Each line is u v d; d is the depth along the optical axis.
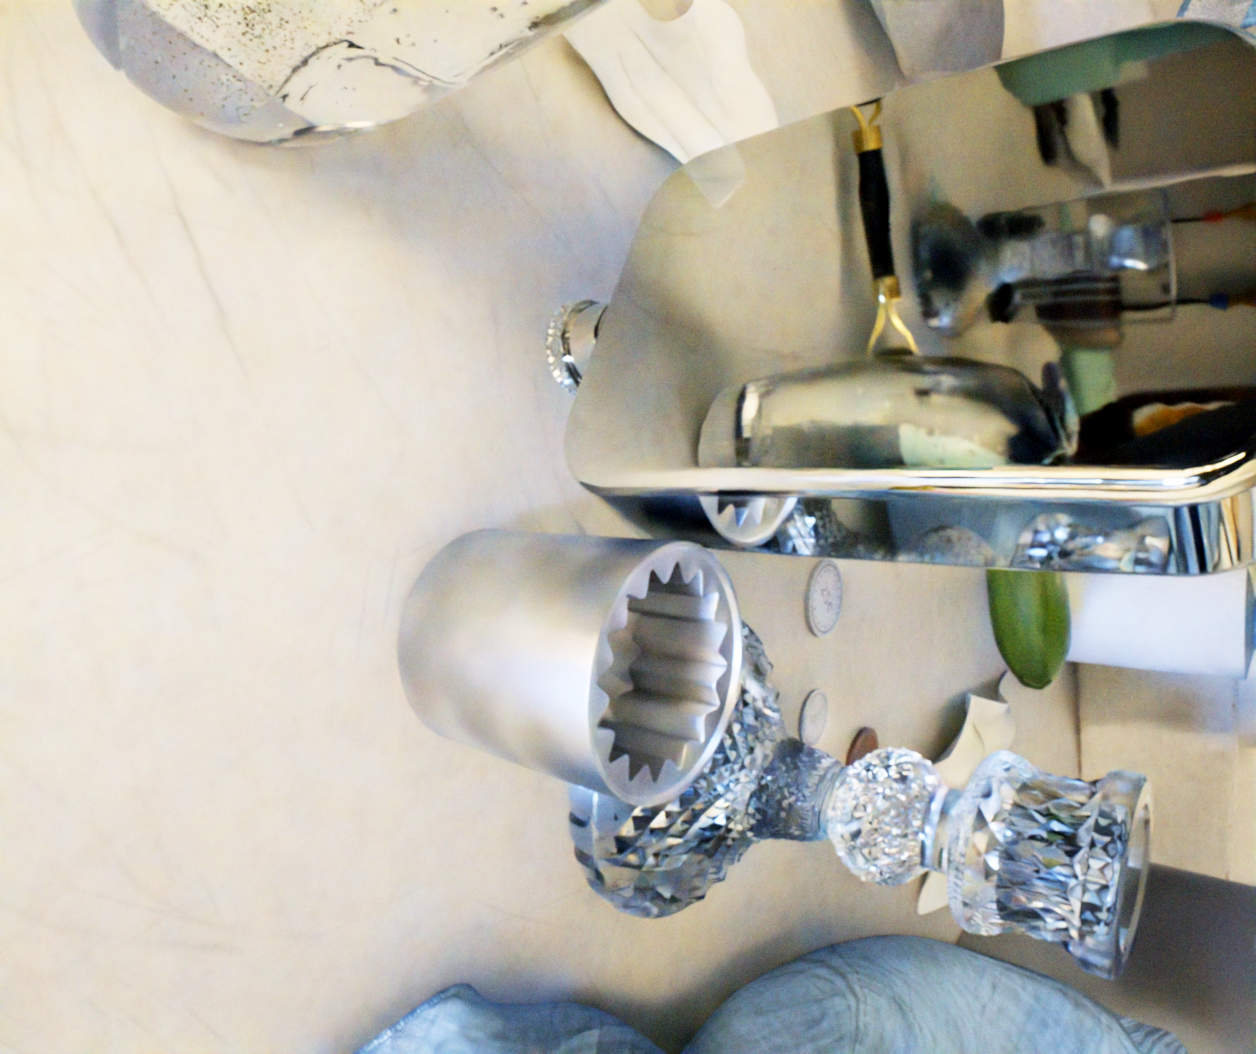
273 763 0.139
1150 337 0.073
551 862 0.171
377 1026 0.145
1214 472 0.063
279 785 0.139
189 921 0.128
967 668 0.311
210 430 0.138
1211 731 0.359
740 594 0.212
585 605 0.120
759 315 0.123
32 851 0.117
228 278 0.141
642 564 0.121
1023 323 0.086
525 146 0.180
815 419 0.105
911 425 0.093
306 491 0.146
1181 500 0.066
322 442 0.148
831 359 0.108
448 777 0.157
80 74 0.130
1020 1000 0.193
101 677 0.125
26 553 0.121
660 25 0.198
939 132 0.111
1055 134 0.094
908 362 0.097
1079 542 0.080
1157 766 0.387
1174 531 0.069
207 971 0.129
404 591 0.155
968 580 0.313
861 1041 0.168
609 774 0.117
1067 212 0.088
